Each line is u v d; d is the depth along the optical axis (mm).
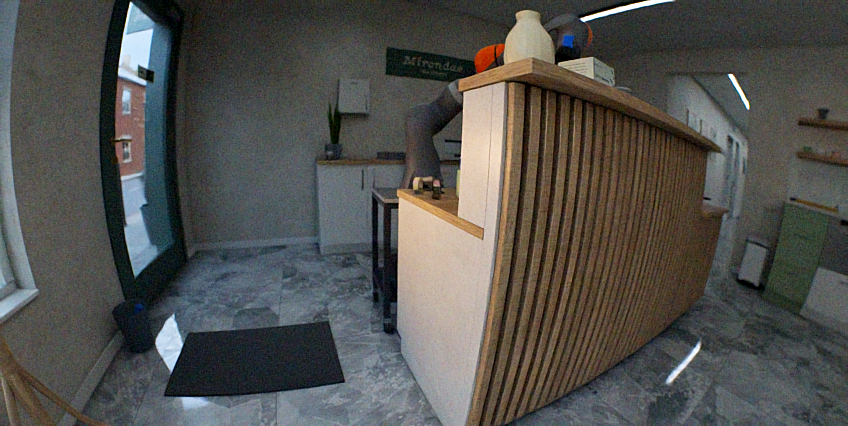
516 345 693
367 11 2426
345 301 1750
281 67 2306
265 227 2598
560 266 679
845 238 624
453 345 806
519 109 532
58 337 541
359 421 901
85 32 610
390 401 1006
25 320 387
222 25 1995
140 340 987
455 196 1067
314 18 2281
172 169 1906
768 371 691
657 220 848
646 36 2301
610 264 790
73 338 633
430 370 977
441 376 892
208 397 878
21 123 384
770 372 678
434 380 948
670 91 2621
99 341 815
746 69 1521
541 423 870
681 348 1125
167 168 1813
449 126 3011
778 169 1404
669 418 732
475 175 660
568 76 476
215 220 2408
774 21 858
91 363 709
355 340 1378
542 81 495
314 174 2654
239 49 2122
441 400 898
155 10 1194
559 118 581
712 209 1183
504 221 584
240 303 1606
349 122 2652
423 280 995
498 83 548
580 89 506
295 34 2266
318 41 2356
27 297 412
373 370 1175
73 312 672
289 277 2022
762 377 680
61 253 647
